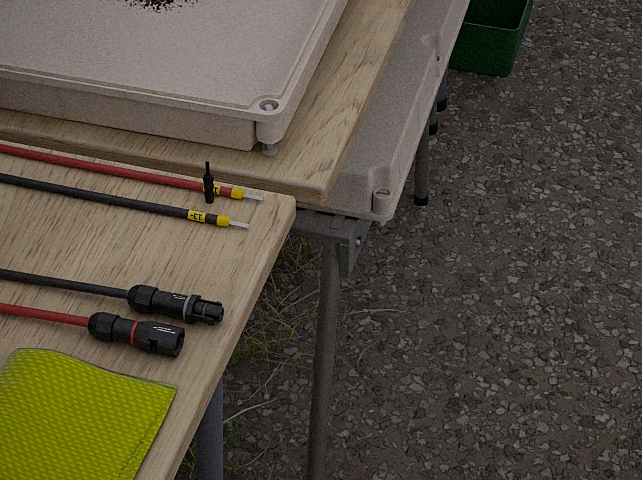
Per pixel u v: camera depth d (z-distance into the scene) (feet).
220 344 2.869
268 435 6.316
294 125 3.689
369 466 6.188
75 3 4.096
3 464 2.589
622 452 6.257
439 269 7.136
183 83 3.803
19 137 3.681
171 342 2.807
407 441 6.296
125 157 3.621
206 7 4.085
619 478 6.148
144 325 2.831
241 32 3.989
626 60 8.528
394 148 4.924
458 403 6.466
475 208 7.492
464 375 6.595
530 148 7.880
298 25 4.018
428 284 7.054
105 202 3.190
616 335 6.797
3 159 3.312
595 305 6.950
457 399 6.484
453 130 7.999
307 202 3.544
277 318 6.868
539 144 7.908
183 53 3.909
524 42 8.666
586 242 7.296
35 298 2.965
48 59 3.883
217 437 4.582
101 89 3.563
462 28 8.212
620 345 6.747
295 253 7.162
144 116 3.606
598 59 8.534
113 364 2.825
